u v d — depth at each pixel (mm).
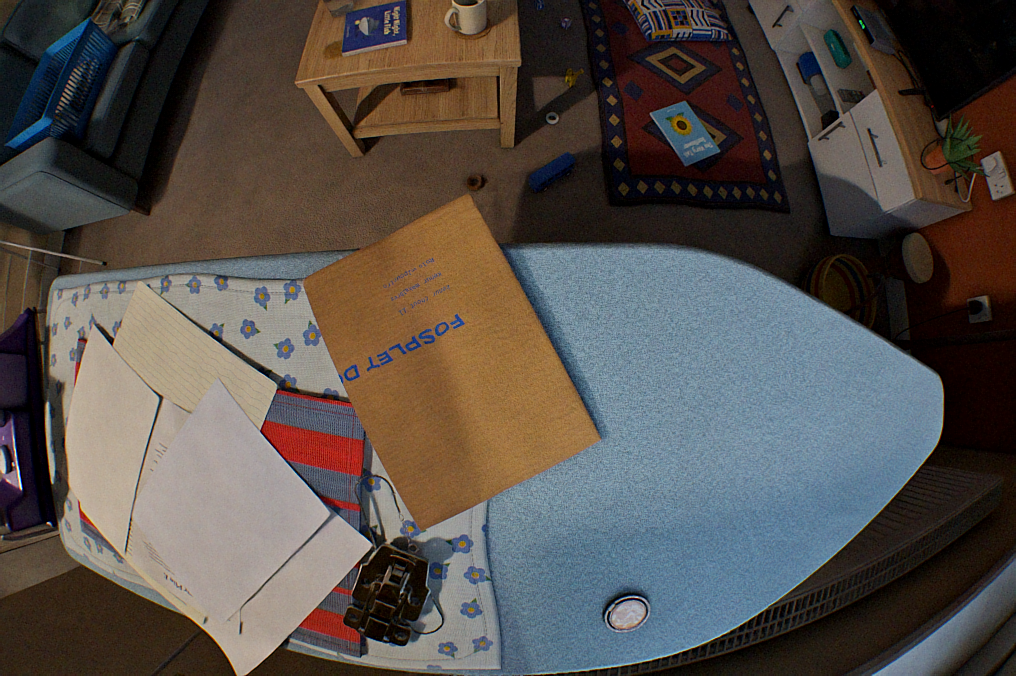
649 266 287
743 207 1201
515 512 260
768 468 259
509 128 1132
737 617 237
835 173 1062
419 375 268
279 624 237
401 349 271
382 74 841
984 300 661
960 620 180
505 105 1013
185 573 241
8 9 582
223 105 1323
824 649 290
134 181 1097
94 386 270
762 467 260
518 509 261
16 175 661
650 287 284
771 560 245
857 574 344
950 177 708
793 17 1068
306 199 1238
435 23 840
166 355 275
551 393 267
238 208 1241
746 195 1208
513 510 261
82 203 910
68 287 295
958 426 742
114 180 986
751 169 1228
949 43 529
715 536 252
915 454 251
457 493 253
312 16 1388
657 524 256
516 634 243
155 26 1004
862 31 795
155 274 294
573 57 1313
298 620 238
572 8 1360
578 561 253
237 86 1337
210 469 258
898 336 1080
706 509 256
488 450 262
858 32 792
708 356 275
